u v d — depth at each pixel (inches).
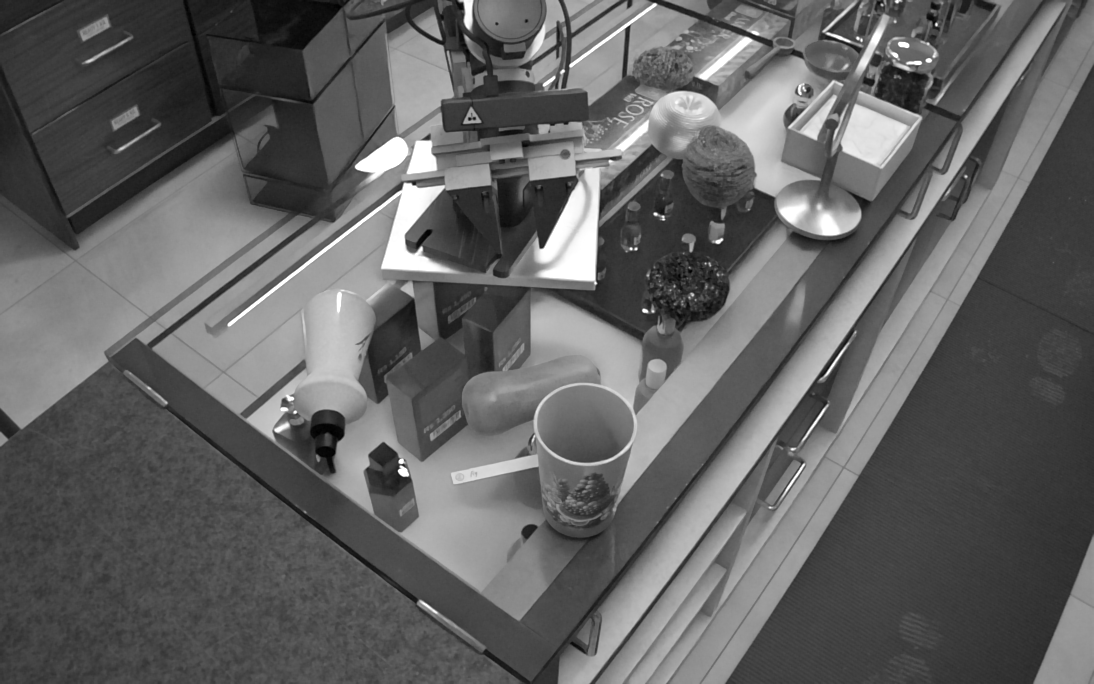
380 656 29.36
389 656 29.36
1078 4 107.08
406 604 30.56
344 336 34.84
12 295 87.73
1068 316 84.97
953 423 76.94
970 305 85.92
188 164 100.59
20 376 81.00
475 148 33.73
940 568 68.09
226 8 91.91
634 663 45.46
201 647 29.46
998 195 96.83
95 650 29.28
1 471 33.86
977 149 78.52
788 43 52.16
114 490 33.38
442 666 29.15
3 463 34.11
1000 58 53.34
